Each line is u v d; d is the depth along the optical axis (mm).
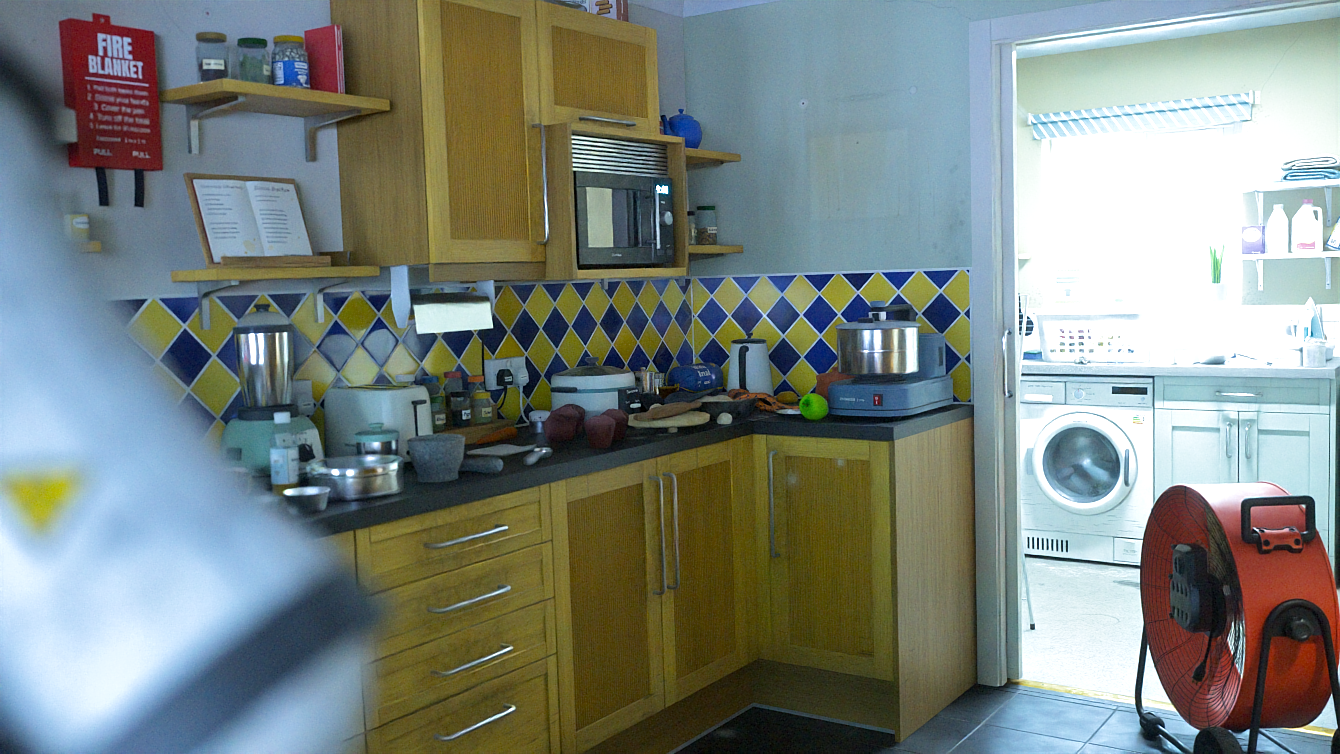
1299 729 3523
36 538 315
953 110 3901
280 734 324
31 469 321
